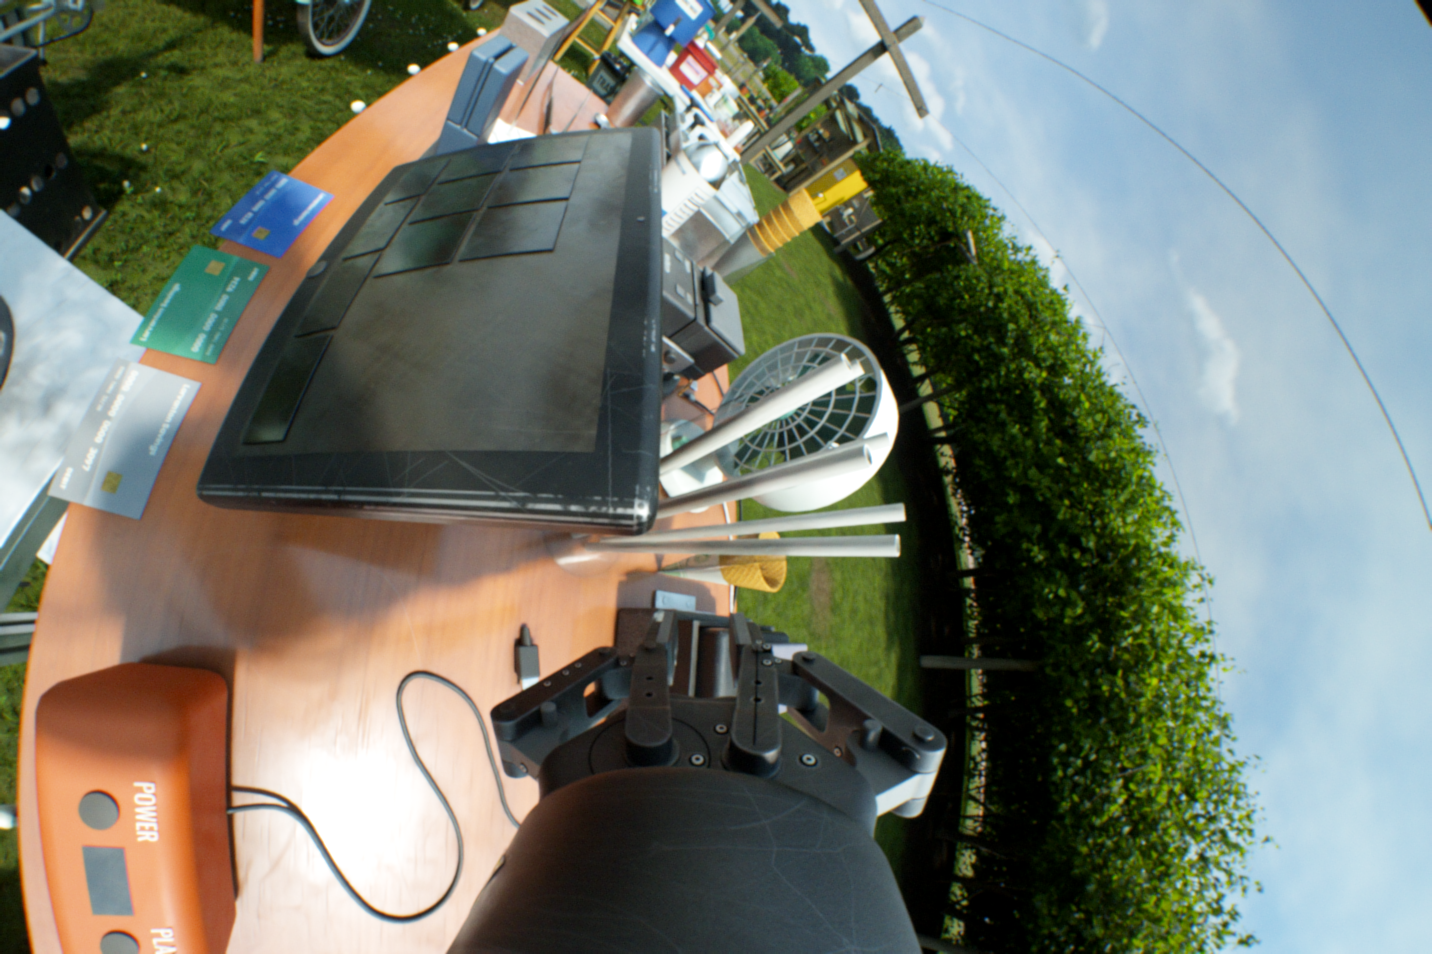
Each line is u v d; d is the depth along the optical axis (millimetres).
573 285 105
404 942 146
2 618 140
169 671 104
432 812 180
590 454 86
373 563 190
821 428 259
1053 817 1204
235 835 115
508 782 213
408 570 202
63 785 50
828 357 275
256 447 102
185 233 549
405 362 103
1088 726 1195
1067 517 1506
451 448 91
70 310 153
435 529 217
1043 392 1967
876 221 4918
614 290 103
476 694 213
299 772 143
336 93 806
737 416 145
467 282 112
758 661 117
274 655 149
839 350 255
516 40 290
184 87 459
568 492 84
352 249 133
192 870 72
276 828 128
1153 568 1139
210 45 477
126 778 65
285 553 161
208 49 482
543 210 122
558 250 112
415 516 94
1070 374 1700
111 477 108
